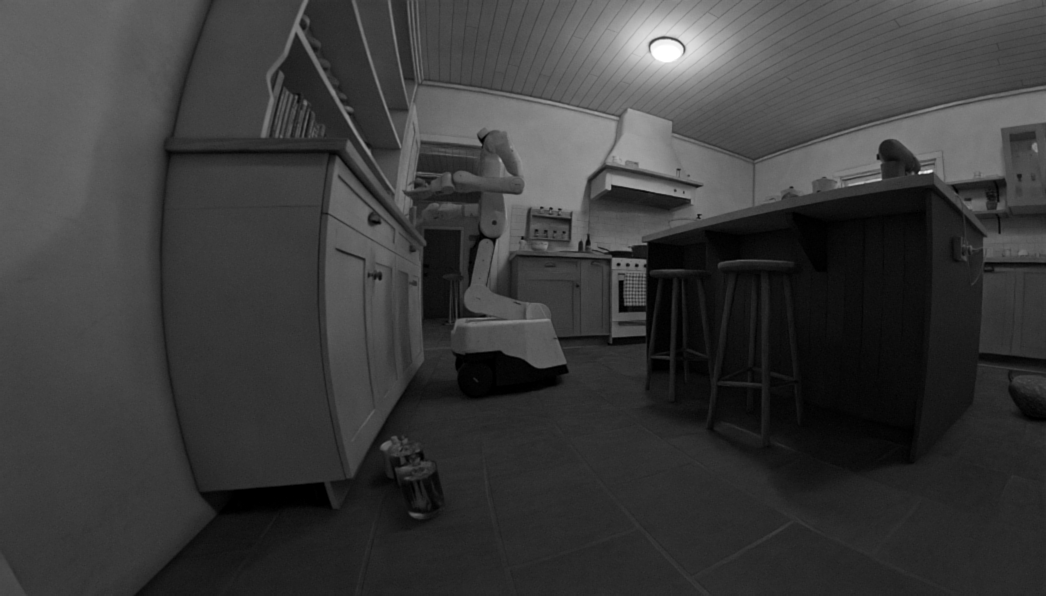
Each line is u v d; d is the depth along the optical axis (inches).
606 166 126.37
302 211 16.50
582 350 120.74
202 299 10.23
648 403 63.97
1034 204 90.96
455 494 27.43
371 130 49.06
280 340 15.98
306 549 13.10
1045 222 97.00
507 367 62.04
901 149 52.81
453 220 251.32
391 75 45.78
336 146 17.31
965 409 58.29
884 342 54.01
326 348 19.25
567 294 120.45
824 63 104.49
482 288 62.74
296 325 17.08
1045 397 48.38
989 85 98.16
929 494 32.14
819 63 104.80
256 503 13.95
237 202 11.78
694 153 177.47
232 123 9.89
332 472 19.03
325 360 19.19
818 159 171.33
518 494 29.93
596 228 146.63
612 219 151.23
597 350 122.04
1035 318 87.09
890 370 53.32
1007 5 58.65
